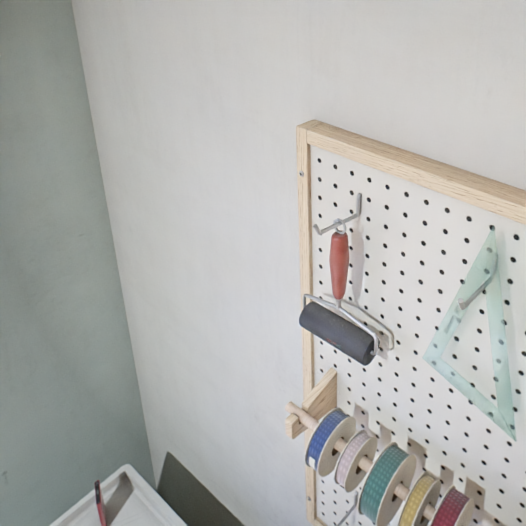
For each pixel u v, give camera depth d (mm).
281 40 602
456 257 506
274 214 700
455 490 537
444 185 483
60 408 1018
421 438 609
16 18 808
